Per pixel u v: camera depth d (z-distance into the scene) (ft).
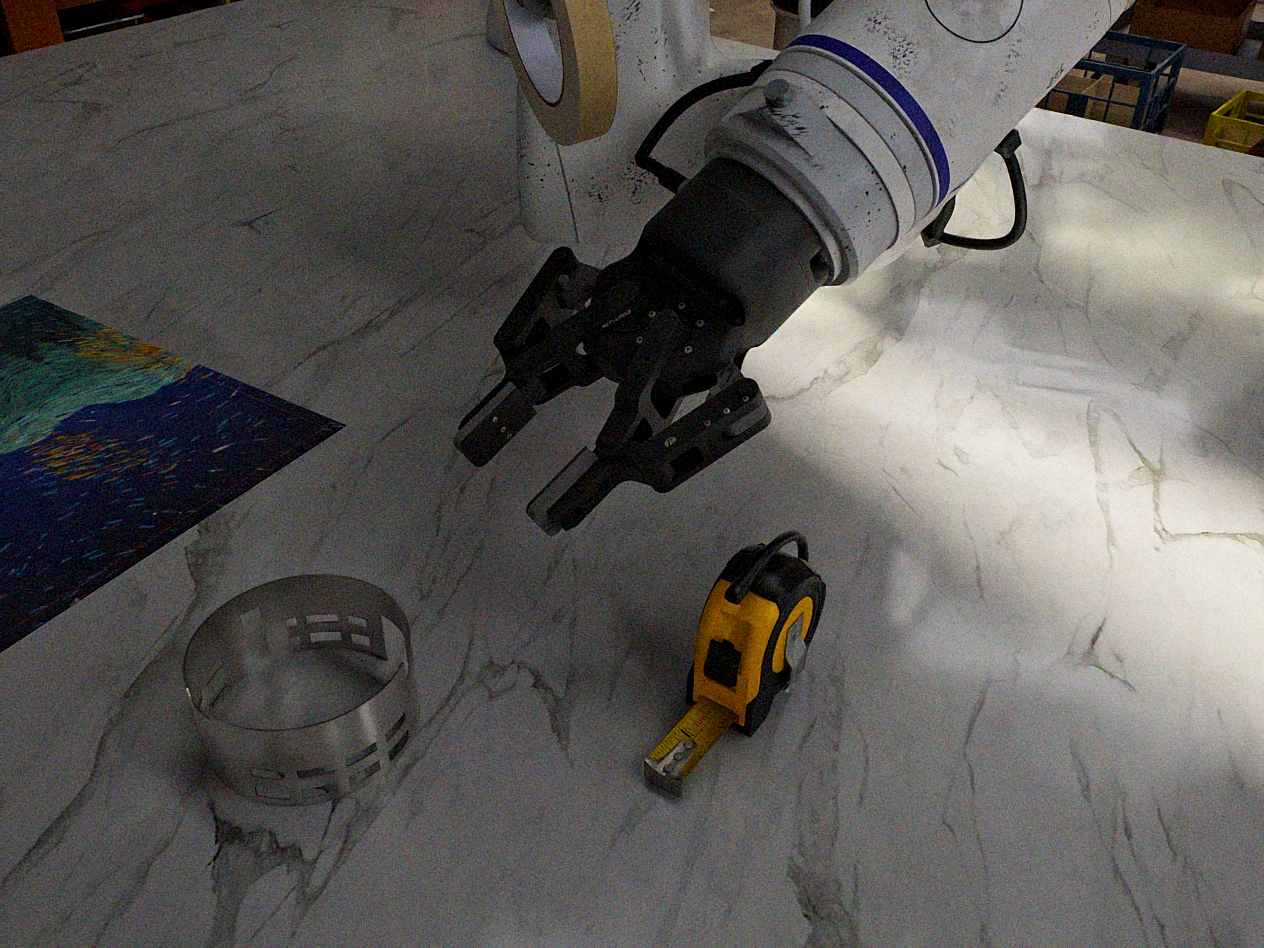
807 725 1.655
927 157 1.615
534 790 1.555
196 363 2.433
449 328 2.578
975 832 1.510
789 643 1.610
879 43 1.589
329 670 1.728
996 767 1.598
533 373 1.684
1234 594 1.896
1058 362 2.497
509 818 1.517
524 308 1.739
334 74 4.030
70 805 1.524
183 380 2.378
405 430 2.248
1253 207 3.199
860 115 1.575
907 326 2.617
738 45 4.387
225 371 2.416
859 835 1.504
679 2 1.999
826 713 1.673
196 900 1.413
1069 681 1.732
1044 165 3.432
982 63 1.605
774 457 2.193
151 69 4.045
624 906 1.415
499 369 2.439
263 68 4.073
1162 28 11.595
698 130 1.972
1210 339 2.589
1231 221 3.120
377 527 2.004
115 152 3.406
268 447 2.189
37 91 3.838
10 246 2.883
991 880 1.452
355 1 4.821
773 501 2.081
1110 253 2.945
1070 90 11.277
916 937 1.387
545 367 1.684
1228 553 1.981
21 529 1.980
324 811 1.522
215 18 4.582
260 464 2.144
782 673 1.638
